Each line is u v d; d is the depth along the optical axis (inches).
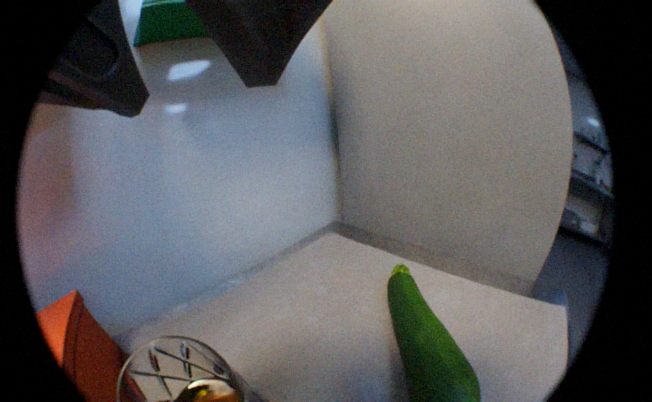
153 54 5.12
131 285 6.83
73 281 3.43
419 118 9.88
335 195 18.19
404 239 13.68
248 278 10.27
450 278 7.97
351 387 4.29
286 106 12.35
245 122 10.60
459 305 6.29
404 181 12.25
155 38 4.43
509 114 5.54
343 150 15.08
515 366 2.19
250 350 5.90
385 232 14.81
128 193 6.45
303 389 4.38
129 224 6.72
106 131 4.73
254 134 11.25
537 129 4.36
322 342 6.23
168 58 5.90
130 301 6.68
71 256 3.55
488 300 5.80
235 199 11.34
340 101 13.48
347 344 6.01
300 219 15.63
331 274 10.00
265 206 13.04
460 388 2.03
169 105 7.06
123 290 6.37
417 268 9.30
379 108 11.54
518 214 6.72
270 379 4.74
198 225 9.86
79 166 3.80
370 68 10.62
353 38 10.21
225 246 11.38
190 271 9.79
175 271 9.00
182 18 4.10
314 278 9.84
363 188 14.99
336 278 9.66
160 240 8.18
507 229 7.48
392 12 7.27
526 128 4.96
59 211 2.87
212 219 10.46
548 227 4.96
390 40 8.61
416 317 5.05
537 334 2.53
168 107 7.05
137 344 4.68
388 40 8.70
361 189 15.17
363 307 7.64
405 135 11.01
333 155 16.86
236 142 10.54
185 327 6.54
